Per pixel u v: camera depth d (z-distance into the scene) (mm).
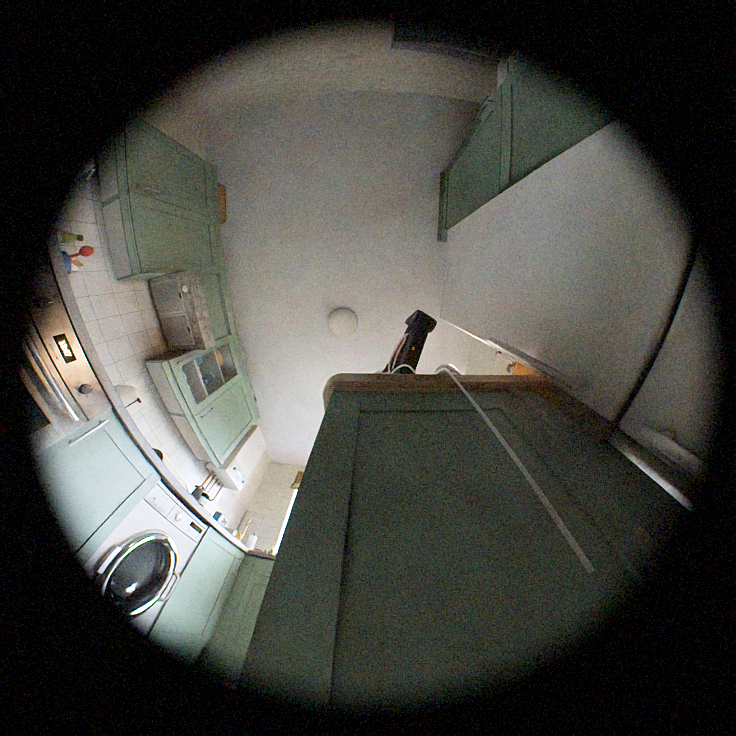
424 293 1754
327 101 986
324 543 153
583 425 511
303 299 1780
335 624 92
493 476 230
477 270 724
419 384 431
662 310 152
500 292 584
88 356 404
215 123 978
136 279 849
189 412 1161
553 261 352
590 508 152
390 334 1934
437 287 1727
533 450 265
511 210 463
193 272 997
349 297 1777
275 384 2198
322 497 202
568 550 125
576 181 241
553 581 104
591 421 505
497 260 580
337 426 324
